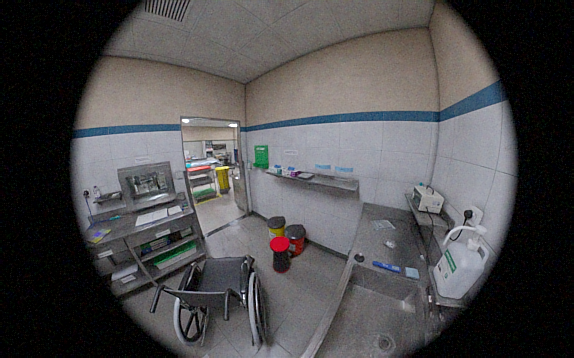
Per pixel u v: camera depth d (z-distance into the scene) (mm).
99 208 636
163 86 1141
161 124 1225
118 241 570
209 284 731
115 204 805
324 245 1692
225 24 797
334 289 1104
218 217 2505
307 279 1260
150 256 827
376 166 1154
